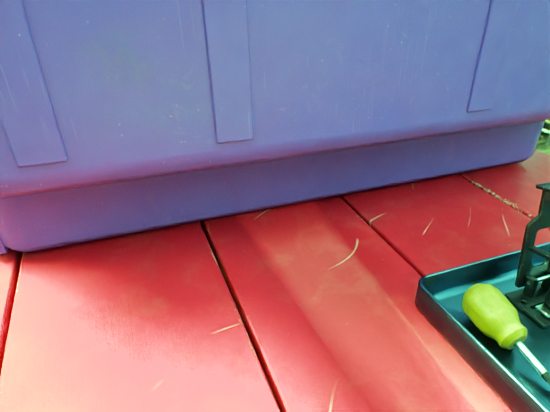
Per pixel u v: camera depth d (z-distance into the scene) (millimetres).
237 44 332
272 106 370
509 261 415
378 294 399
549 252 392
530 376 323
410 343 350
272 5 331
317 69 370
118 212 434
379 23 373
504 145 609
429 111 440
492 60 436
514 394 292
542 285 402
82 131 322
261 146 385
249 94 354
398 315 376
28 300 380
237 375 319
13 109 296
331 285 407
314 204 538
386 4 367
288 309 378
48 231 417
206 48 327
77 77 304
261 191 488
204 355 333
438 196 565
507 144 610
